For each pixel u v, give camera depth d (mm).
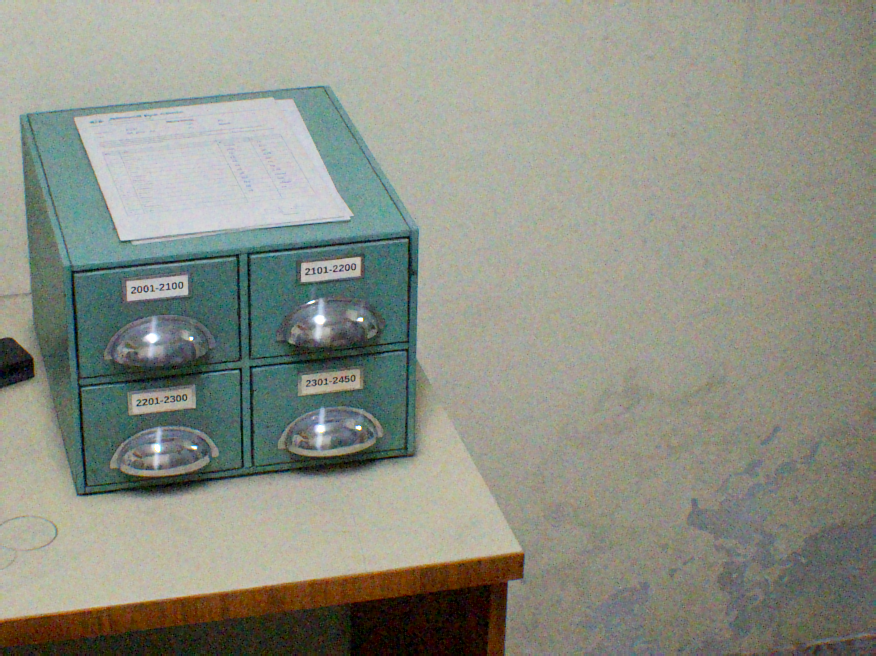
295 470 2179
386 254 2085
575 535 2838
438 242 2602
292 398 2135
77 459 2119
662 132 2597
